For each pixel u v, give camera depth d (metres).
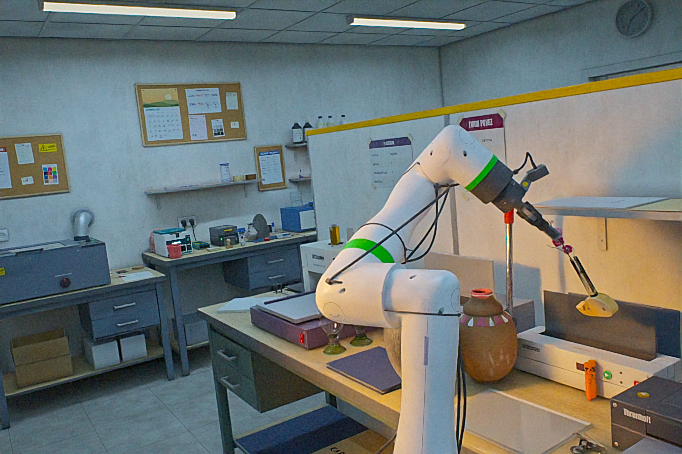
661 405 1.179
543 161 1.890
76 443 3.469
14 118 4.276
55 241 4.310
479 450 1.298
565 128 1.805
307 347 2.057
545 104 1.852
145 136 4.784
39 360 3.973
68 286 3.924
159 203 4.882
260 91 5.333
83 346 4.620
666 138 1.554
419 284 1.036
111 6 3.583
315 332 2.071
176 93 4.903
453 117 2.199
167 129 4.878
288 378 2.514
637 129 1.616
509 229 1.782
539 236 1.948
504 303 1.893
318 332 2.078
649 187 1.612
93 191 4.599
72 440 3.514
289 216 5.226
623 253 1.705
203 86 5.027
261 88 5.336
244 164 5.285
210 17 3.971
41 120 4.373
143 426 3.613
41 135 4.364
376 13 4.604
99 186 4.621
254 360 2.422
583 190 1.784
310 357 1.999
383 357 1.889
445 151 1.330
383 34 5.457
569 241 1.853
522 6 4.857
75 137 4.507
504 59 5.750
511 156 1.996
